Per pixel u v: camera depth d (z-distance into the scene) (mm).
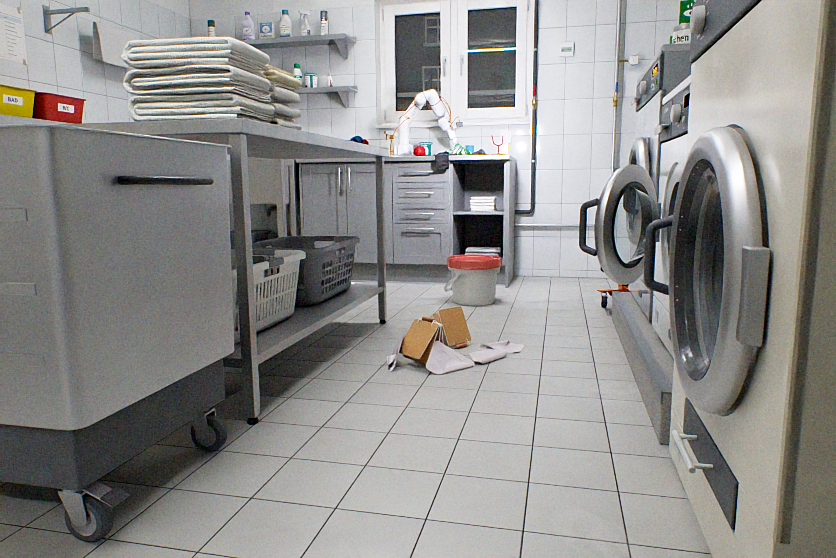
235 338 1857
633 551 1123
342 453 1545
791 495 762
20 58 3355
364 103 4642
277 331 2036
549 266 4511
